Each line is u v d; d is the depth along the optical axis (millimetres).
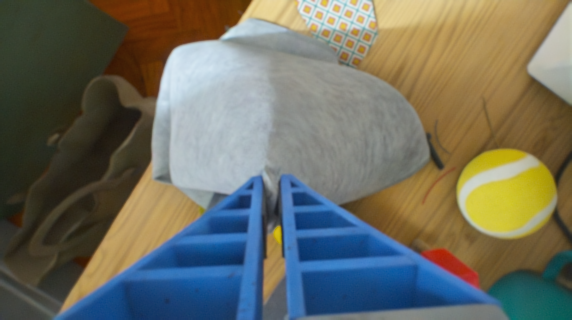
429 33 305
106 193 785
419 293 83
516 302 293
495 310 67
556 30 292
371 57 306
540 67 286
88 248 844
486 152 289
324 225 110
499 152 278
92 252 892
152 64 1030
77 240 714
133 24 1017
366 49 304
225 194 226
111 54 1012
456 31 305
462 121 314
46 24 712
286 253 87
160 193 314
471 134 315
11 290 877
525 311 280
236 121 169
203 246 94
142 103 800
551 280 303
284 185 126
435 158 311
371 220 321
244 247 95
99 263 320
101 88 743
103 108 802
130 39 1022
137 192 314
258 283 84
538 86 312
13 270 725
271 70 207
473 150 317
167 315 84
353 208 320
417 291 84
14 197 705
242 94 183
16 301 865
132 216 316
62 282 986
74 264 1079
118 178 775
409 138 252
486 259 328
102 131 847
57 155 724
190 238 96
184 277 80
